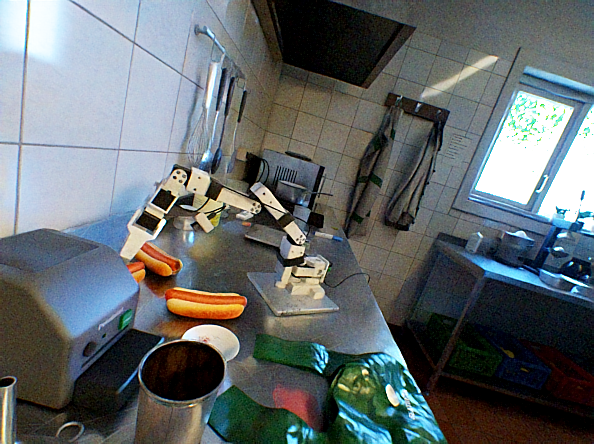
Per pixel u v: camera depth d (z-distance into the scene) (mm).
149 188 727
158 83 634
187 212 483
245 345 429
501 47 1897
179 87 729
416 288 2306
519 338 2368
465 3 1848
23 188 398
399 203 2008
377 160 1985
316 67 1660
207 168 900
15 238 294
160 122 688
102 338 299
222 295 487
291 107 2033
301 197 1398
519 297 2285
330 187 2150
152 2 540
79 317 265
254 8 1098
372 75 1431
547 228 2144
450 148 2047
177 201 880
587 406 1859
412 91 1976
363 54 1634
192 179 450
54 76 395
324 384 400
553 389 1861
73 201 493
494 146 2152
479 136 2023
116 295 314
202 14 732
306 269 607
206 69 847
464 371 1831
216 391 256
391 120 1931
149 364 266
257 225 1016
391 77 1961
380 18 1335
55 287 256
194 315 446
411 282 2298
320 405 363
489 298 2299
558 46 1881
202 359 298
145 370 261
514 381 1857
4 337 250
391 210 2112
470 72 1934
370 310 667
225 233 889
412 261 2255
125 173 612
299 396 366
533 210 2228
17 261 260
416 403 411
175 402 225
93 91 467
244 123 1448
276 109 2041
